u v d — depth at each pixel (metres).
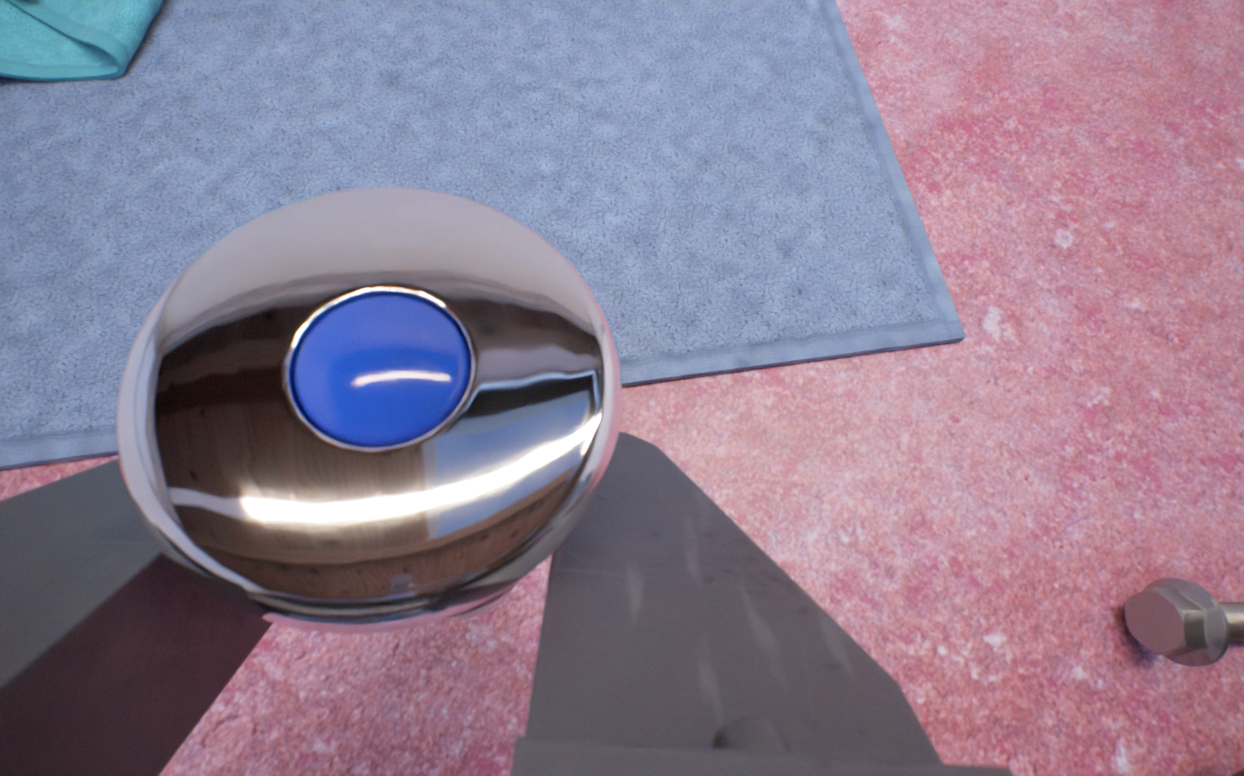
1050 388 0.246
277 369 0.062
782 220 0.266
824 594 0.215
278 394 0.061
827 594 0.215
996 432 0.238
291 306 0.065
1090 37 0.317
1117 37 0.318
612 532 0.081
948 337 0.248
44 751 0.056
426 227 0.071
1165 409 0.244
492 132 0.279
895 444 0.235
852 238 0.264
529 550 0.059
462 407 0.063
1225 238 0.274
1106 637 0.213
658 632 0.063
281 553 0.055
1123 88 0.305
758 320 0.248
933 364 0.248
